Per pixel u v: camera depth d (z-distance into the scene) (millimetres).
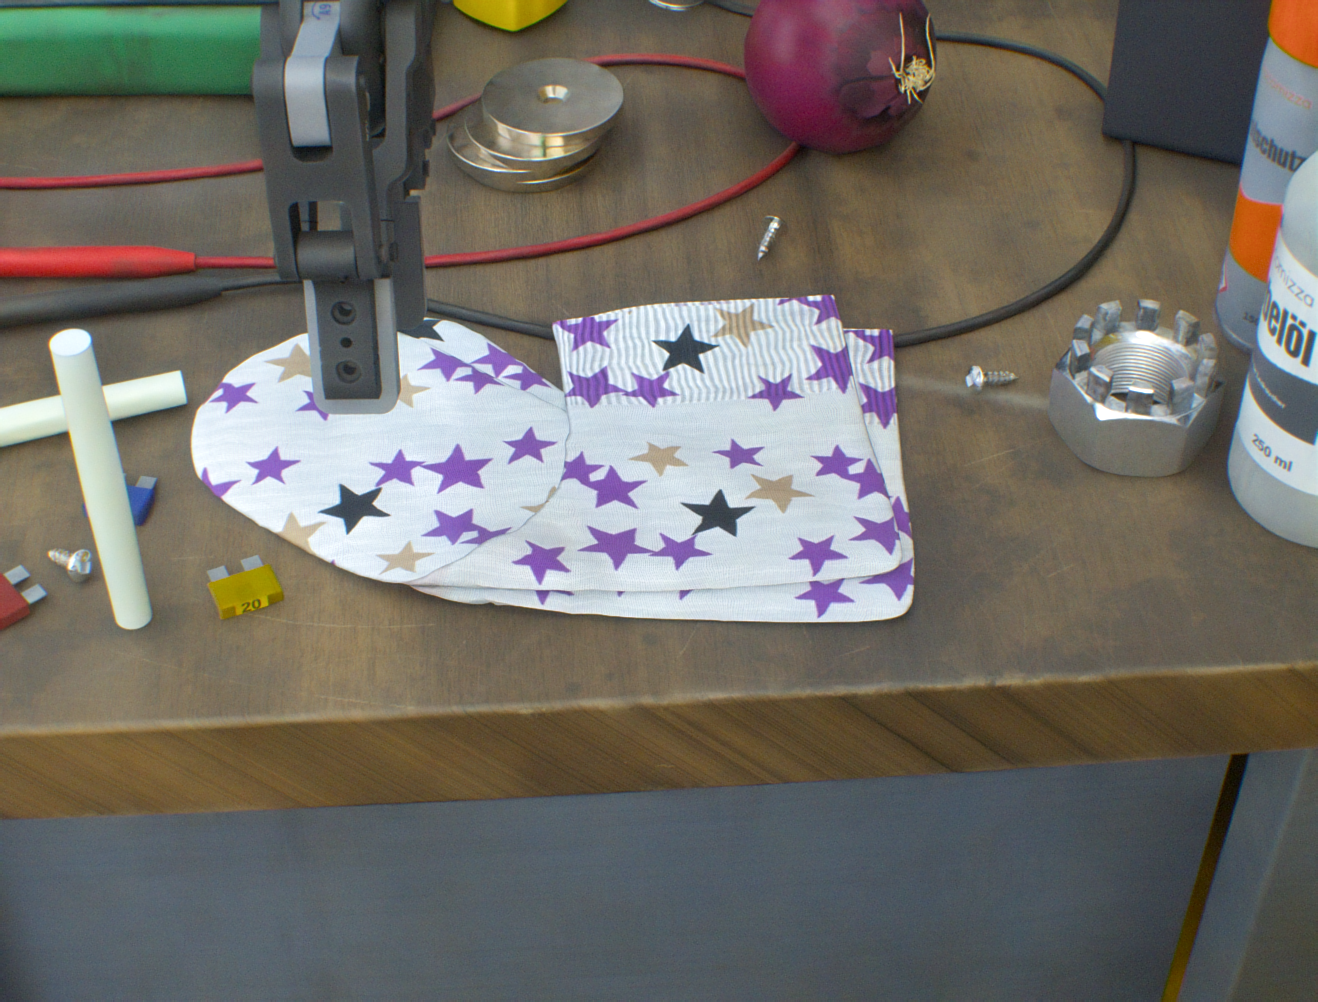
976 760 649
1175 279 756
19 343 735
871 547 649
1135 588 652
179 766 628
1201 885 1116
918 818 781
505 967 825
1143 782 776
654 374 713
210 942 804
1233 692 637
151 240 775
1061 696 632
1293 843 738
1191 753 654
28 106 838
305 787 637
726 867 792
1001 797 776
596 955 823
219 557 663
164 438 701
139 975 816
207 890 783
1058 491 681
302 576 657
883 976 845
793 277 757
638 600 642
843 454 687
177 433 702
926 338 730
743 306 731
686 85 841
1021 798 777
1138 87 792
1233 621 642
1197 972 836
